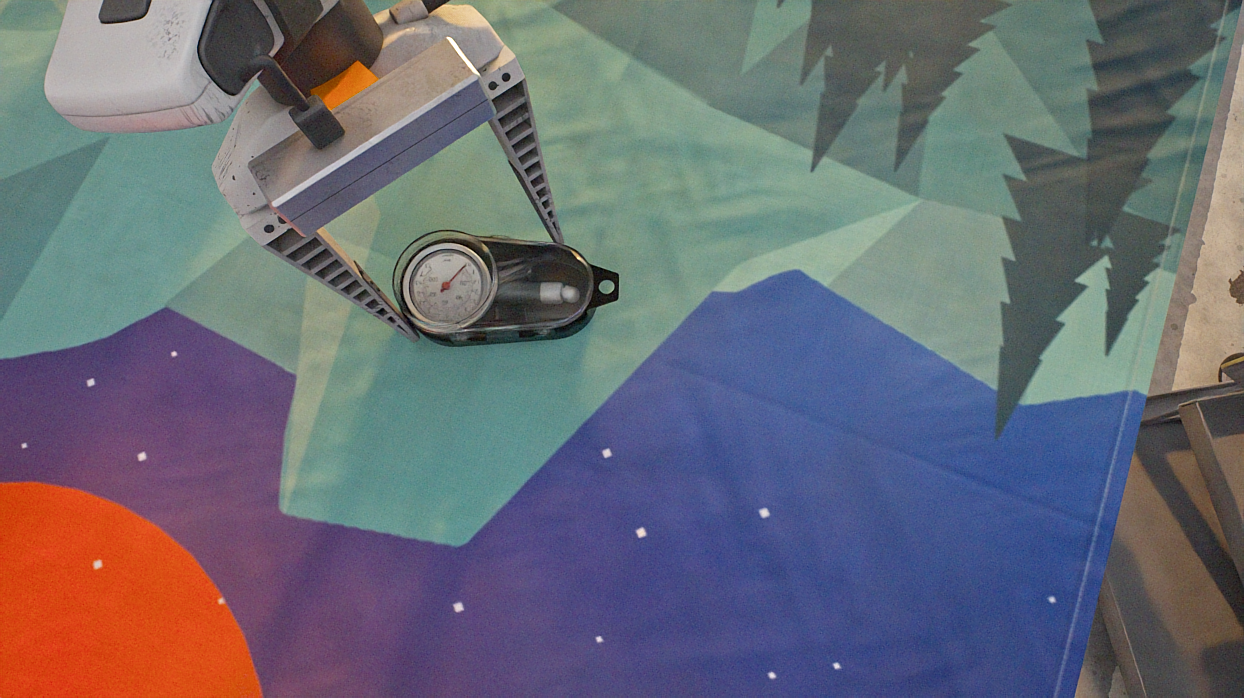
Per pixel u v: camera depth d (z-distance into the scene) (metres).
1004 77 0.503
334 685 0.417
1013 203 0.478
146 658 0.425
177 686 0.420
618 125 0.505
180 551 0.440
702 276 0.473
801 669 0.410
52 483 0.455
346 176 0.288
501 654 0.418
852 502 0.432
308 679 0.419
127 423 0.463
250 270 0.487
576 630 0.420
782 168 0.491
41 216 0.504
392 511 0.442
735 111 0.504
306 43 0.296
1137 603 1.119
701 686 0.409
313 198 0.287
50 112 0.526
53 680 0.424
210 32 0.240
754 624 0.417
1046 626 0.411
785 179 0.489
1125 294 0.459
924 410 0.445
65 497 0.452
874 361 0.454
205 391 0.466
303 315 0.477
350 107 0.289
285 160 0.285
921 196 0.482
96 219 0.502
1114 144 0.486
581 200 0.491
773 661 0.411
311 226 0.297
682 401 0.452
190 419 0.462
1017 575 0.418
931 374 0.451
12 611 0.435
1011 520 0.426
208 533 0.443
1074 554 0.420
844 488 0.435
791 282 0.470
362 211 0.495
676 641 0.416
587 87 0.514
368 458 0.451
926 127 0.495
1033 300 0.460
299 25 0.264
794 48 0.515
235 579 0.435
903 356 0.454
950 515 0.428
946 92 0.501
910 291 0.465
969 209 0.478
